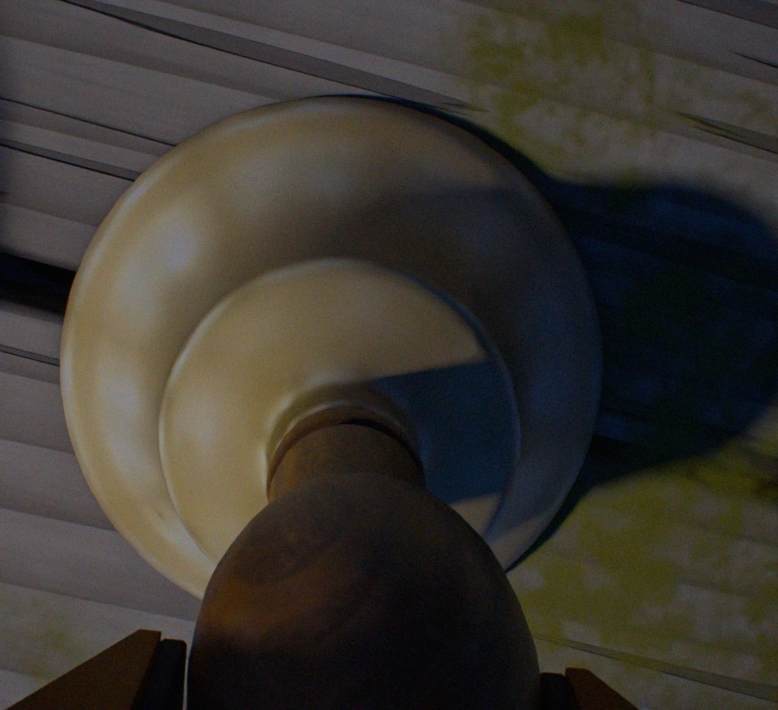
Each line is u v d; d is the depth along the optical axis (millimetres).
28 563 247
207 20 235
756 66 239
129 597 248
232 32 235
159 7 234
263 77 237
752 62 239
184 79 236
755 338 246
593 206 242
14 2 233
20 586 247
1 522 246
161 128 237
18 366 242
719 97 240
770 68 239
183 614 249
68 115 236
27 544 246
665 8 237
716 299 245
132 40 235
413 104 238
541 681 116
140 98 236
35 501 245
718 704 256
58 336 241
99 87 236
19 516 246
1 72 235
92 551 247
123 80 236
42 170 237
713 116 240
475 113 239
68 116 236
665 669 254
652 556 251
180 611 249
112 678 106
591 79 239
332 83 237
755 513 251
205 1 234
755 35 239
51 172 237
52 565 247
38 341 241
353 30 236
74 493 245
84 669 107
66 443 244
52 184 238
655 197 242
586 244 243
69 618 249
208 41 235
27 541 246
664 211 242
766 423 248
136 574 248
